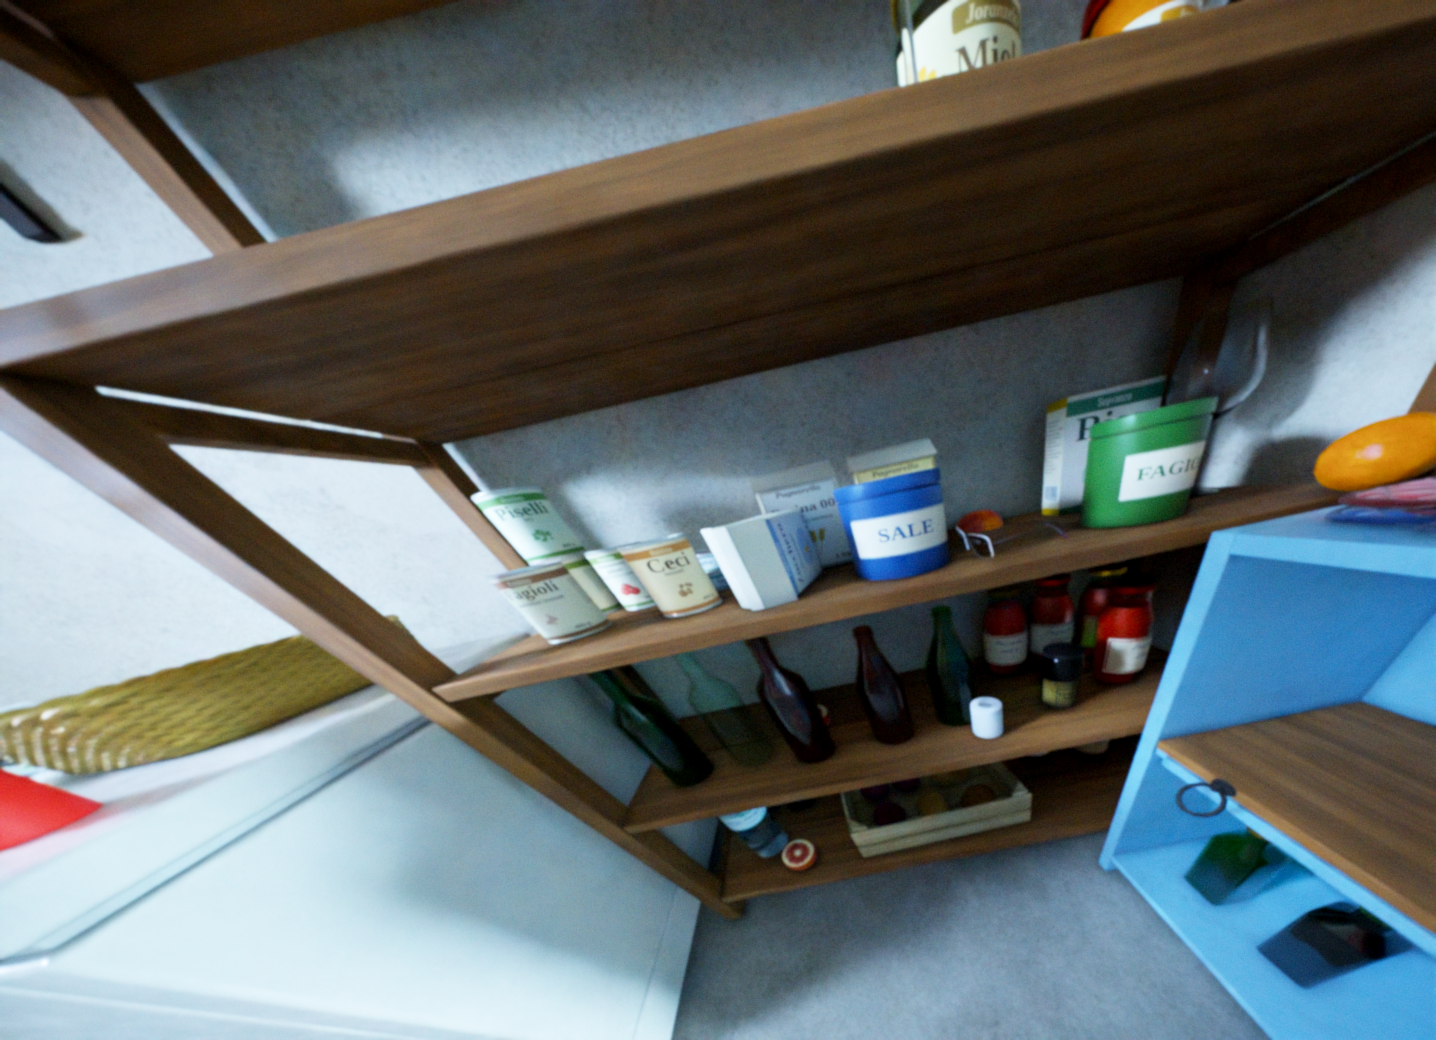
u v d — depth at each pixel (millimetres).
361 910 345
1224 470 561
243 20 305
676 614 452
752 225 235
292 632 658
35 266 391
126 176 365
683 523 615
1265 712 482
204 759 346
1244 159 275
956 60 235
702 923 835
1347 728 448
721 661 793
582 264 236
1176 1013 564
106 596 591
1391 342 379
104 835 249
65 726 315
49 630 613
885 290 351
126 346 222
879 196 234
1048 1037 568
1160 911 627
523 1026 435
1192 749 465
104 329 213
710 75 364
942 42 232
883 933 744
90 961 230
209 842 290
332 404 338
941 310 423
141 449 262
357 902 344
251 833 307
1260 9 188
